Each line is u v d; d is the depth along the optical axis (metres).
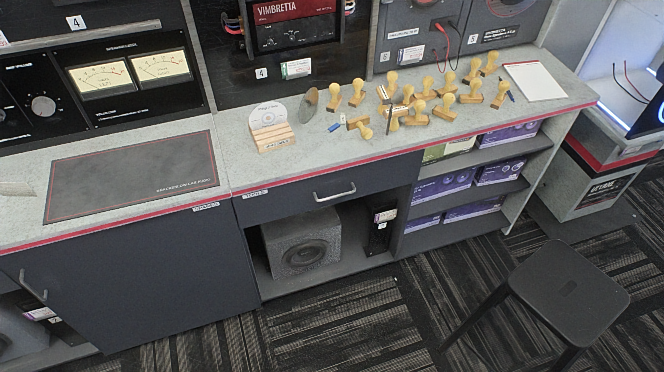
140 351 1.795
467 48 1.554
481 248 2.118
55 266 1.221
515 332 1.850
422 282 2.000
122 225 1.187
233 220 1.330
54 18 1.042
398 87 1.487
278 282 1.889
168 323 1.674
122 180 1.210
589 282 1.290
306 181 1.306
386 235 1.869
